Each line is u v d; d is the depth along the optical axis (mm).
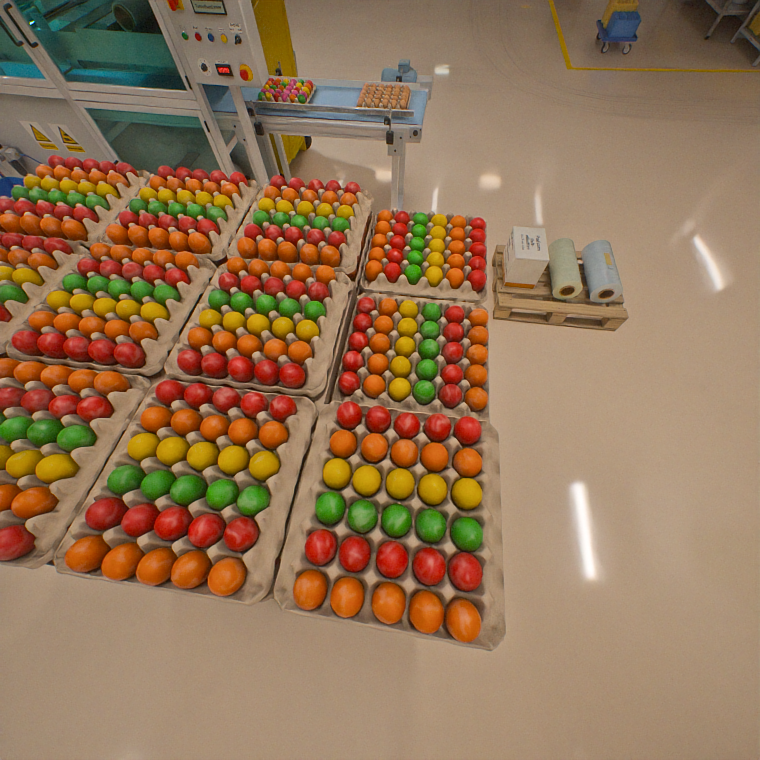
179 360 552
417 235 792
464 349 639
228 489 450
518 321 2215
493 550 432
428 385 576
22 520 457
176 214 761
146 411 503
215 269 708
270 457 471
